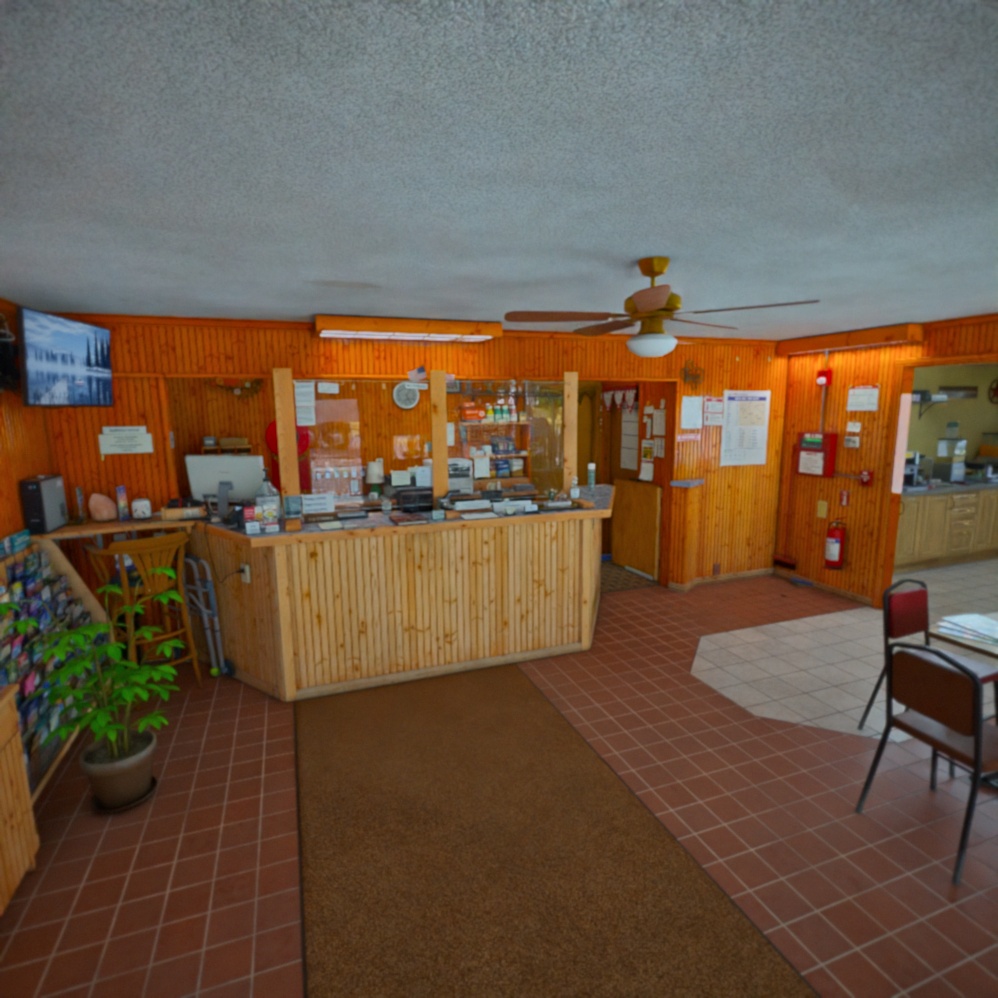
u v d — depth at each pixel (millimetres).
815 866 2306
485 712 3477
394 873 2281
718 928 2027
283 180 1619
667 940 1983
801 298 3510
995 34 1008
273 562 3491
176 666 4164
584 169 1565
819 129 1350
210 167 1528
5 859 2076
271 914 2110
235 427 5612
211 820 2596
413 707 3543
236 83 1136
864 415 5180
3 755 2114
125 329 3893
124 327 3890
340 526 3637
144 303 3454
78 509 3971
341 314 3932
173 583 3717
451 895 2175
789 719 3382
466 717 3423
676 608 5249
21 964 1930
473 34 994
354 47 1026
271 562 3504
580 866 2307
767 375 5848
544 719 3391
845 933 2012
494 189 1702
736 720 3377
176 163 1501
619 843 2425
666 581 5850
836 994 1804
